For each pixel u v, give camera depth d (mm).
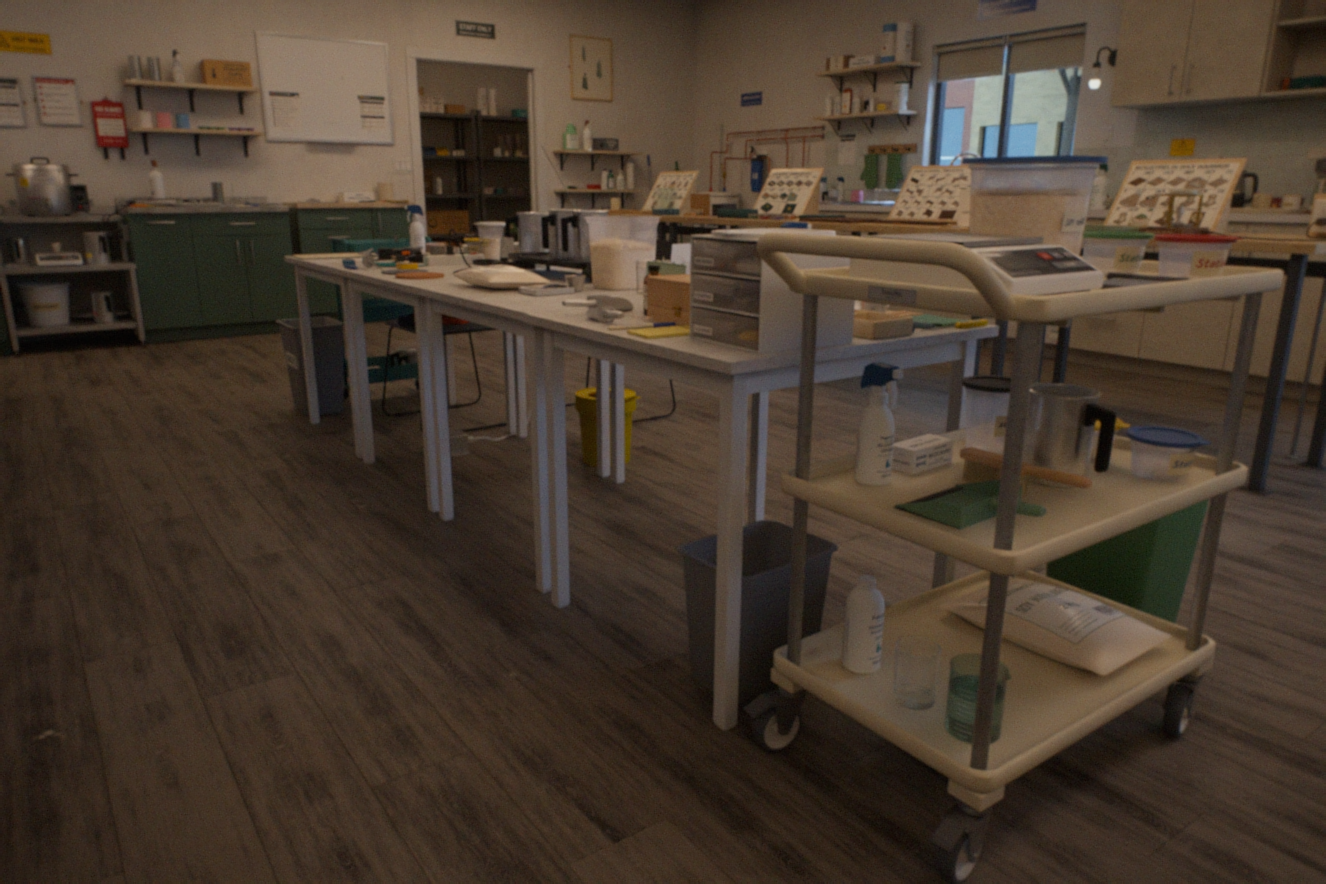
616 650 2077
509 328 2303
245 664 2012
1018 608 1771
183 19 6340
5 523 2853
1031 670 1664
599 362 3212
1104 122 5728
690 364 1623
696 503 3051
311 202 6694
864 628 1618
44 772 1639
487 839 1473
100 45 6100
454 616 2240
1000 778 1344
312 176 7053
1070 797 1578
